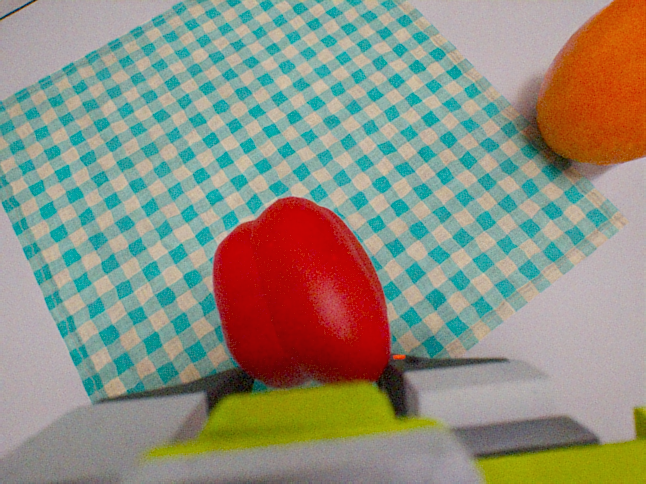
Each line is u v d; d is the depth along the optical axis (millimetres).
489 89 193
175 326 162
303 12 211
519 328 159
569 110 143
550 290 163
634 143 134
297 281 95
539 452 62
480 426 70
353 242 126
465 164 181
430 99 192
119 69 203
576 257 166
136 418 69
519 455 61
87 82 201
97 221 177
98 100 197
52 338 163
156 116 193
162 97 197
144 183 182
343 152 184
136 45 207
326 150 185
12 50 210
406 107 191
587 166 180
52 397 156
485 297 162
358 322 91
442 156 182
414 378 77
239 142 187
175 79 200
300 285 94
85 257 172
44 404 155
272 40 206
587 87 133
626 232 170
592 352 155
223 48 205
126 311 164
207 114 193
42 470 54
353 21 208
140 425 66
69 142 190
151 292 167
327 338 89
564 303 161
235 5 214
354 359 89
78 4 219
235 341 100
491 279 164
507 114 188
